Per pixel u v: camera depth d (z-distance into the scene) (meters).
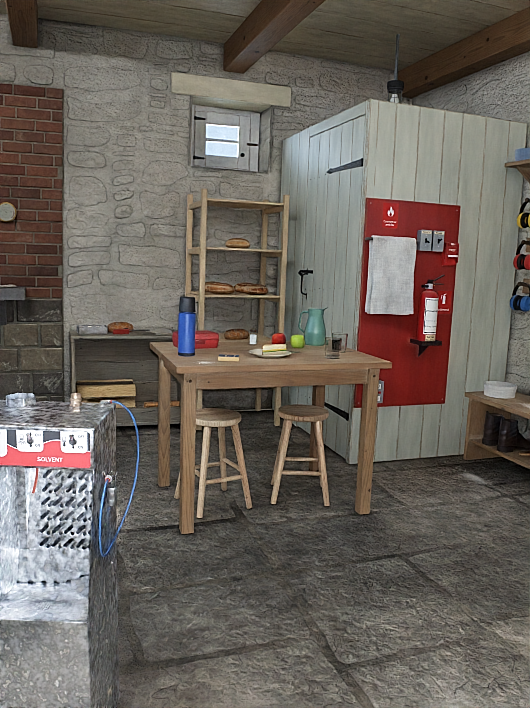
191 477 2.670
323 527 2.831
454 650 1.937
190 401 2.615
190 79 4.419
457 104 4.435
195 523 2.831
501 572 2.453
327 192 3.959
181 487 2.677
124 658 1.836
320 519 2.926
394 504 3.137
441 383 3.835
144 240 4.509
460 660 1.885
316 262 4.142
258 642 1.949
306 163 4.271
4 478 1.401
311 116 4.765
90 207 4.346
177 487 3.086
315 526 2.840
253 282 4.831
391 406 3.765
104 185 4.357
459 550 2.640
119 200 4.405
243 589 2.266
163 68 4.348
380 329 3.633
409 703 1.687
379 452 3.789
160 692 1.697
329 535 2.749
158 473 3.254
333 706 1.669
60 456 1.319
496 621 2.106
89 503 1.520
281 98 4.659
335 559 2.529
